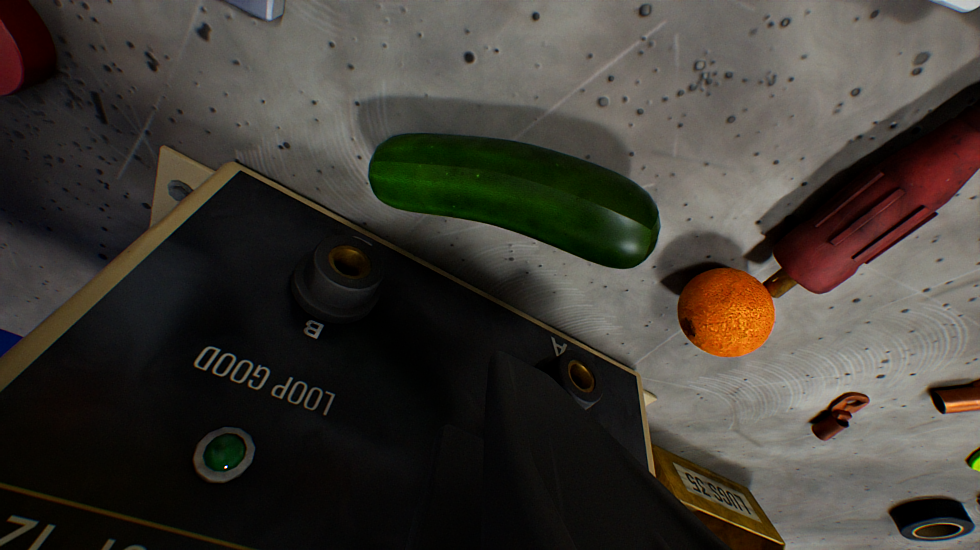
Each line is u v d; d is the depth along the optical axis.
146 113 0.248
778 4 0.190
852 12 0.190
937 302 0.291
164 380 0.174
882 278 0.281
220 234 0.223
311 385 0.204
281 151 0.257
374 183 0.220
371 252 0.240
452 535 0.070
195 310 0.195
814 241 0.237
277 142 0.253
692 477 0.427
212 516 0.157
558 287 0.309
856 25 0.193
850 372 0.343
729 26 0.197
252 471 0.172
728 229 0.267
